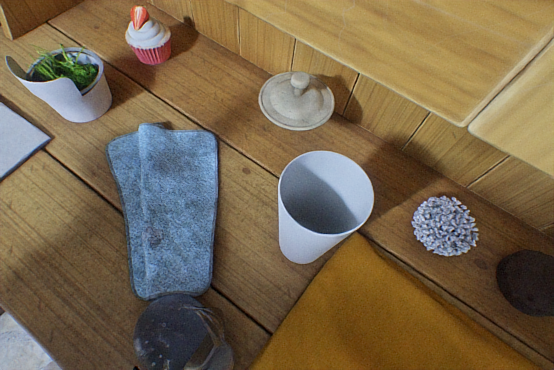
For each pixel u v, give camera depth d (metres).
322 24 0.060
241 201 0.422
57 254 0.377
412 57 0.054
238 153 0.457
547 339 0.367
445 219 0.396
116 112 0.476
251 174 0.442
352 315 0.356
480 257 0.407
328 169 0.308
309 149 0.467
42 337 0.337
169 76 0.515
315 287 0.363
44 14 0.544
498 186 0.415
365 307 0.362
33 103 0.474
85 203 0.408
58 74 0.453
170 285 0.343
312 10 0.059
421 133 0.429
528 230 0.428
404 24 0.051
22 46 0.525
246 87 0.514
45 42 0.532
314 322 0.341
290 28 0.065
